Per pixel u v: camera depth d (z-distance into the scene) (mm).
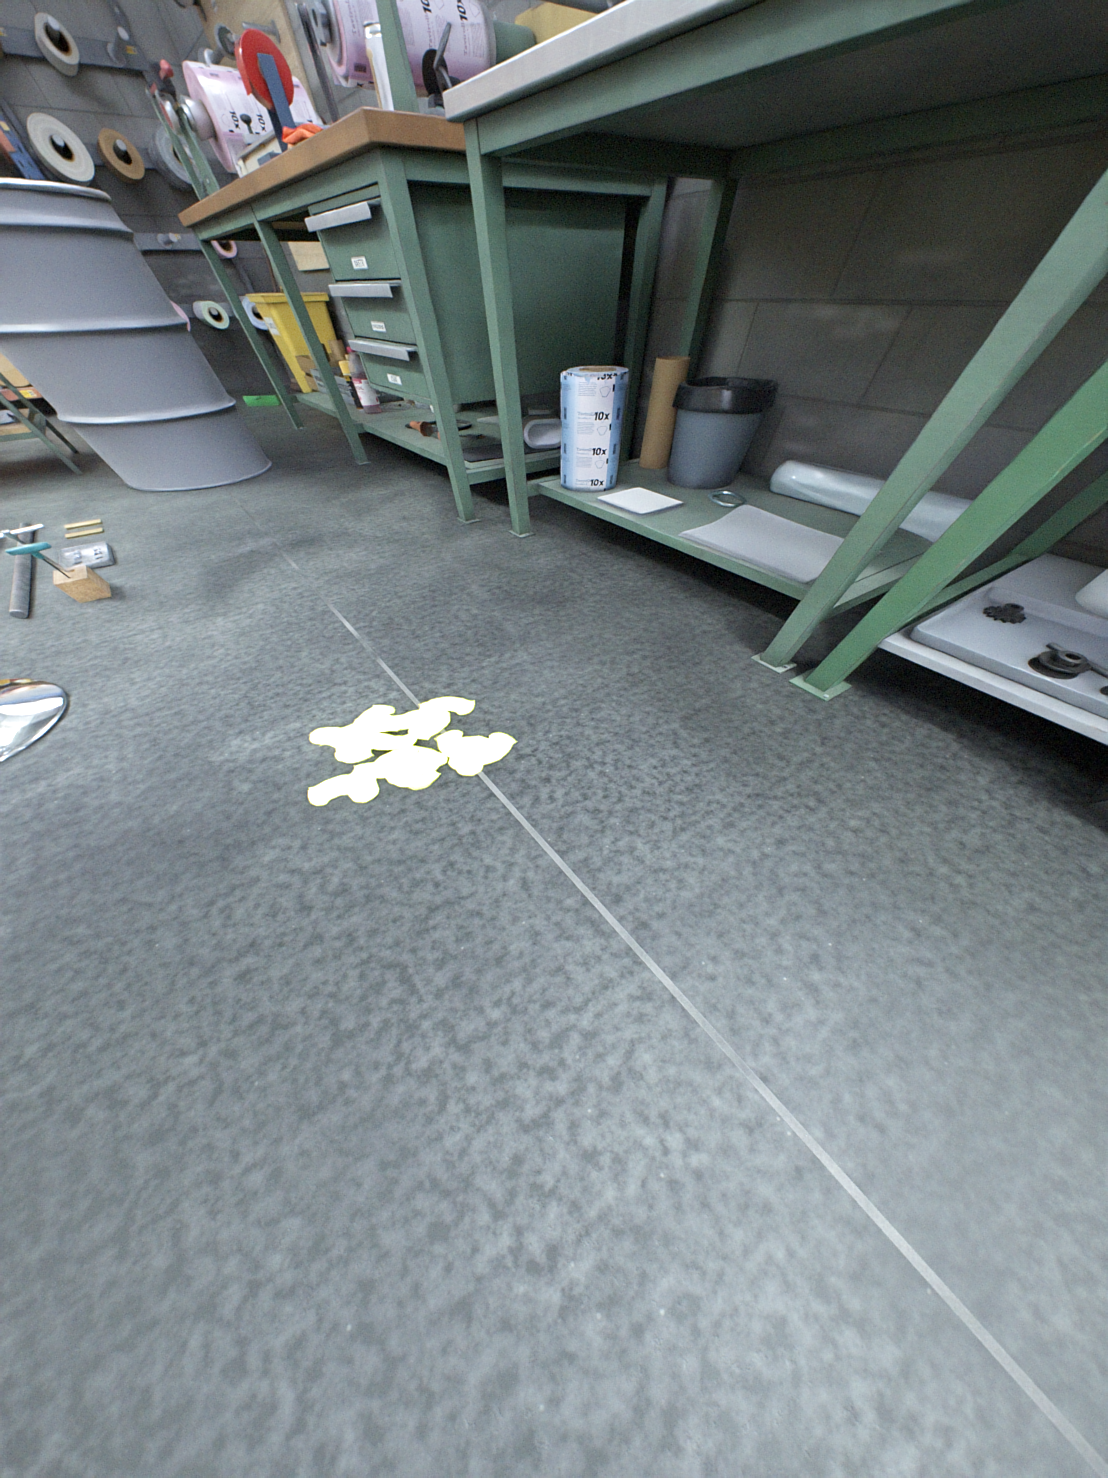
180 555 1314
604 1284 350
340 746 746
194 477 1705
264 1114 425
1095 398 396
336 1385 320
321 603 1104
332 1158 403
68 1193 389
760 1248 362
